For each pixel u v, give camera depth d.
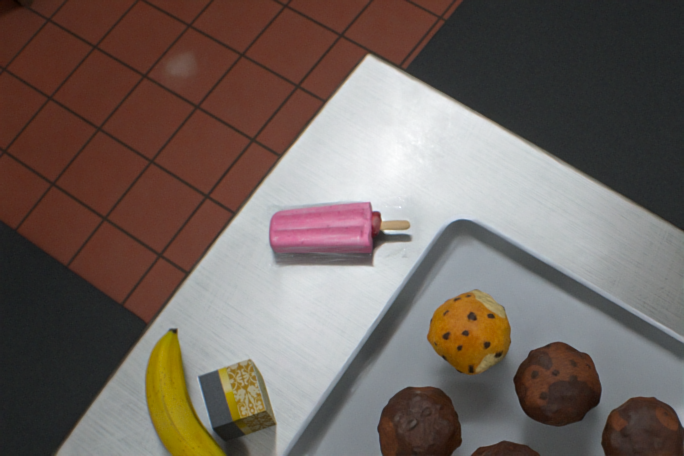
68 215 1.998
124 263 1.969
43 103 2.075
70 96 2.080
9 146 2.043
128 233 1.988
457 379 0.960
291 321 0.974
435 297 0.984
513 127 2.065
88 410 0.944
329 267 0.991
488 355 0.902
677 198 2.027
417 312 0.979
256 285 0.984
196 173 2.030
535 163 1.030
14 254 1.961
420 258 0.969
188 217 2.001
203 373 0.957
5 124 2.059
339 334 0.972
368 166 1.025
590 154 2.051
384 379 0.959
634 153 2.055
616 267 0.999
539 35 2.134
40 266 1.954
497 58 2.114
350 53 2.120
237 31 2.133
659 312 0.986
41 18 2.141
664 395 0.961
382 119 1.041
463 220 0.984
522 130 2.064
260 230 1.001
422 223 1.007
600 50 2.126
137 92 2.085
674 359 0.969
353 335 0.972
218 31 2.133
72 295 1.937
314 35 2.133
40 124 2.059
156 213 2.002
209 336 0.968
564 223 1.011
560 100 2.087
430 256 0.978
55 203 2.005
